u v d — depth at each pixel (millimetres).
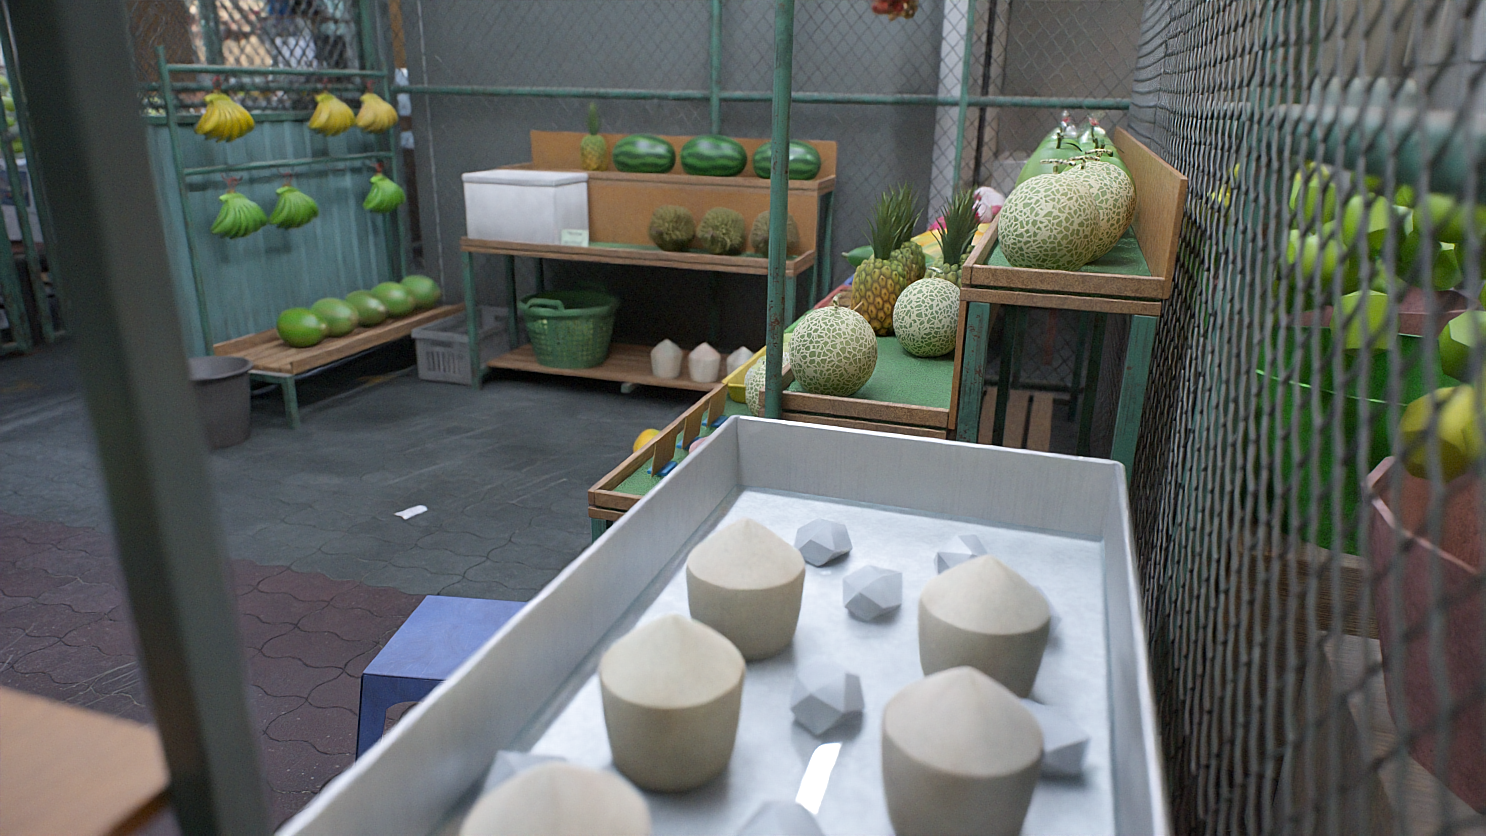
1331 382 2031
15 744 489
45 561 2528
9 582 2420
